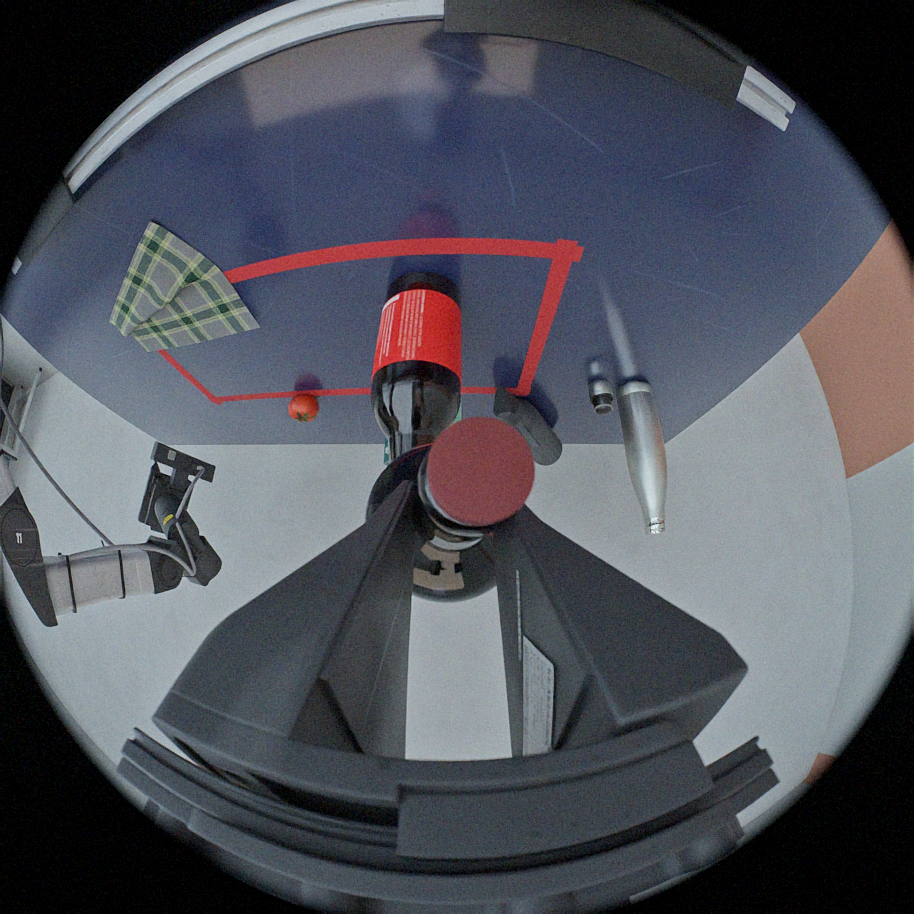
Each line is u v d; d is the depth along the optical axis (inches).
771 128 3.40
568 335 17.30
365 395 23.50
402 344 11.68
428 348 11.69
